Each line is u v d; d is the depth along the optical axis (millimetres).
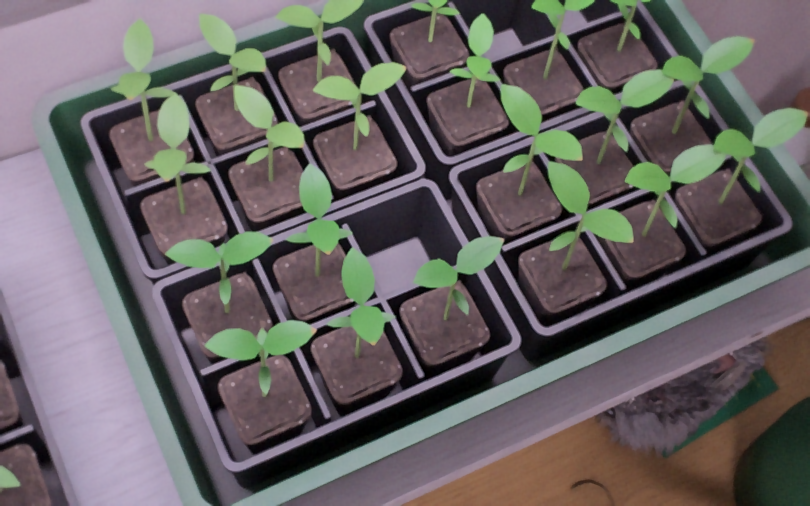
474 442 589
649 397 917
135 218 601
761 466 933
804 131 1026
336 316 557
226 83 581
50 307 606
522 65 632
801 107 1006
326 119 607
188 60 618
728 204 600
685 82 592
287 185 585
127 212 617
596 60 637
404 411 570
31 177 640
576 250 580
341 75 620
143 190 582
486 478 992
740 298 637
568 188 531
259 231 572
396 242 628
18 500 510
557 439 1012
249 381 537
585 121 616
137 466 571
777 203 601
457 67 634
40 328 601
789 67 1058
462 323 557
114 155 629
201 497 512
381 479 577
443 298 563
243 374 539
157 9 599
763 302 637
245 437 524
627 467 1005
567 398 603
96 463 571
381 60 627
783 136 551
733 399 1037
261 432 527
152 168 587
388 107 611
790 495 895
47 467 565
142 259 561
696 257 592
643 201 610
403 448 529
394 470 580
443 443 588
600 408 608
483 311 580
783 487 899
